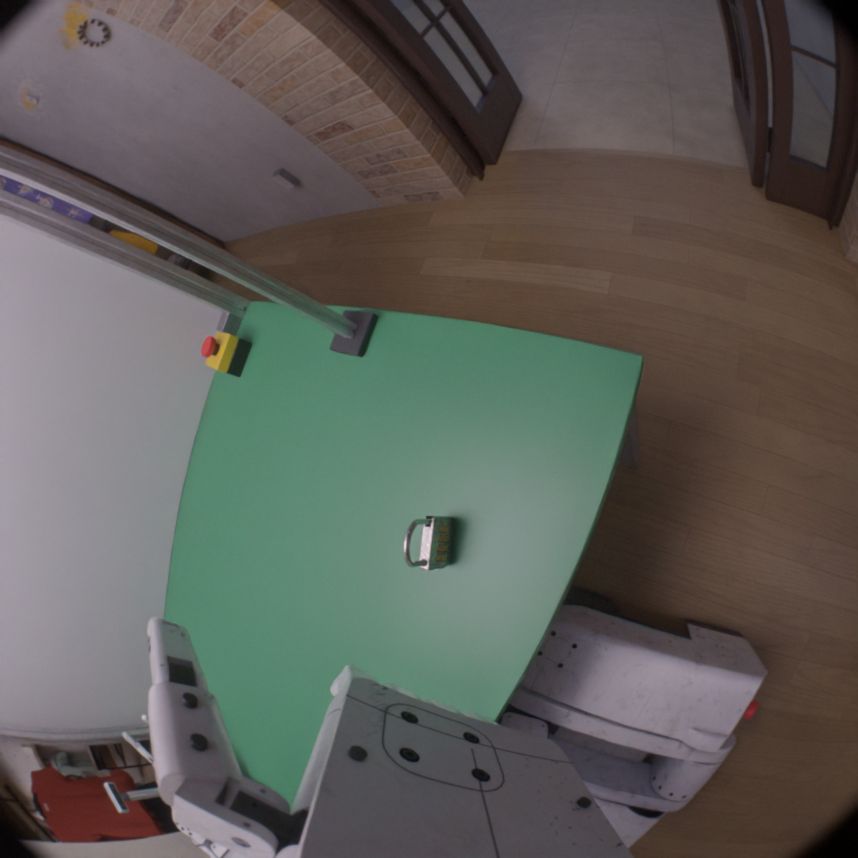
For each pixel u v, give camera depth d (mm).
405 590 397
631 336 984
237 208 2031
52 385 445
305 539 491
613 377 328
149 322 583
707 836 379
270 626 501
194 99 942
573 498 327
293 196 1759
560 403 352
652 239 981
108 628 589
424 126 1111
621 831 371
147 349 595
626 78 1088
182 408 691
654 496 874
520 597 332
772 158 576
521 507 352
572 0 1370
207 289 636
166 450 680
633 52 1074
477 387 402
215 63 740
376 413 467
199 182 1713
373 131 1112
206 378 720
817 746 309
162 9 387
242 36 622
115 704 584
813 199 578
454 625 359
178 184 1754
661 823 516
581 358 348
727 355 817
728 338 820
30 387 406
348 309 536
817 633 495
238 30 591
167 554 718
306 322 585
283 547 512
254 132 1196
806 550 592
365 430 471
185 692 62
